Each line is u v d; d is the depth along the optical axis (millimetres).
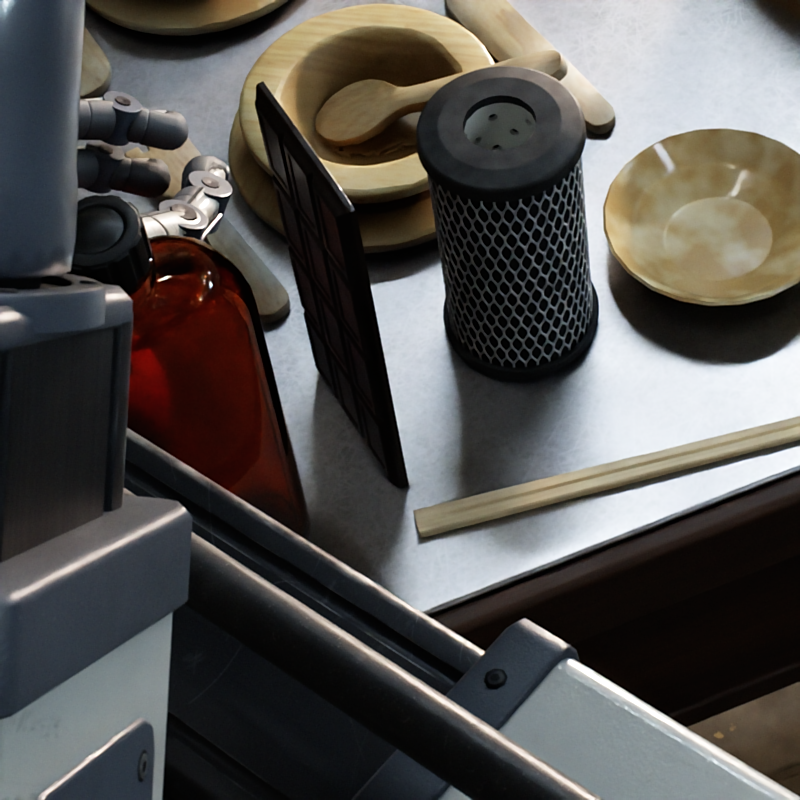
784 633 1207
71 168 339
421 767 518
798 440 928
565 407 952
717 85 1055
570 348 962
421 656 551
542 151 878
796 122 1035
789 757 1826
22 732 305
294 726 544
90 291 334
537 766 480
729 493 917
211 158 948
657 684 1197
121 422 363
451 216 899
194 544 543
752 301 948
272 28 1113
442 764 489
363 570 914
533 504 919
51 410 331
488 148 921
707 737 1846
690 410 944
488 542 915
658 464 924
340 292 864
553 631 917
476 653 547
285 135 837
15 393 316
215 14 1106
